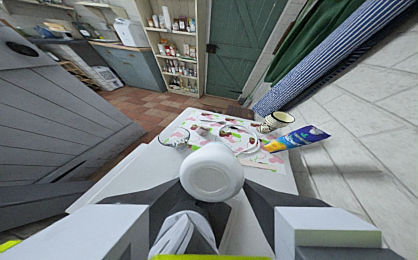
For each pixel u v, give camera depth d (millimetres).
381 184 175
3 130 420
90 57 1820
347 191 210
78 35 1464
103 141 807
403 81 199
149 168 238
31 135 488
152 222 51
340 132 265
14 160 475
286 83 426
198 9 961
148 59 1505
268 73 786
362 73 273
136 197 56
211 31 1246
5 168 463
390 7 206
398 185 160
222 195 76
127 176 221
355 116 249
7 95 397
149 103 1771
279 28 1068
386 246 149
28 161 514
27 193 374
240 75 1661
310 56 336
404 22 234
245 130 364
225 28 1188
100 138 785
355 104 259
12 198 330
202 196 79
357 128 236
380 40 265
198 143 307
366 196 185
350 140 239
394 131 185
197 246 73
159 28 1209
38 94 457
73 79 532
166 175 230
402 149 170
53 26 1179
